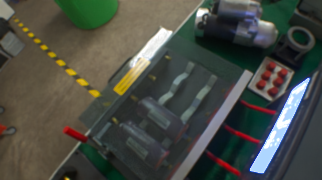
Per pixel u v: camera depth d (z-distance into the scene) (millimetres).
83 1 1477
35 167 1299
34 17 2104
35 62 1761
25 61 1796
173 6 1775
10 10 2164
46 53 1785
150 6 1824
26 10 2219
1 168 1329
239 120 475
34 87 1626
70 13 1596
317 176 180
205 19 524
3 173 1307
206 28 536
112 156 473
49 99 1541
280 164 194
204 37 602
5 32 1836
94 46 1711
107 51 1660
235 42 538
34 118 1485
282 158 198
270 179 192
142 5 1848
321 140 196
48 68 1694
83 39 1775
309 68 502
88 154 496
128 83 440
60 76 1627
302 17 522
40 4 2206
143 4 1853
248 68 533
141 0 1884
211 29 532
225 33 524
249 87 496
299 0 500
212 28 529
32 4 2252
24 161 1331
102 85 1515
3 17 1953
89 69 1606
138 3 1871
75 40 1789
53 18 2013
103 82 1526
